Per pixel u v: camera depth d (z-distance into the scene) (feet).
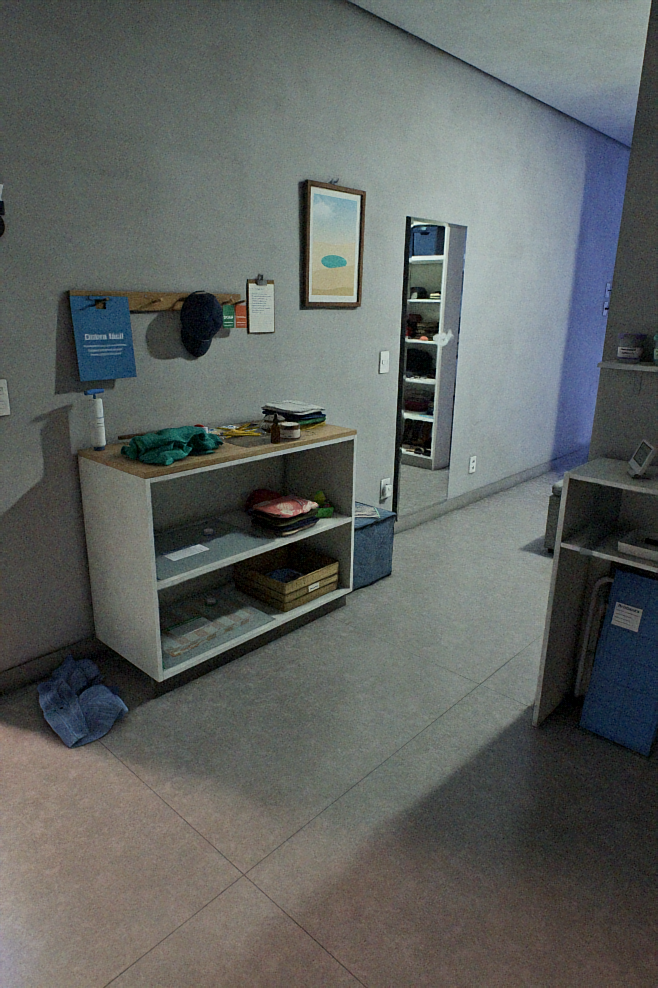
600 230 17.897
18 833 5.825
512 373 15.849
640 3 9.415
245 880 5.391
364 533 10.585
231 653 8.611
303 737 7.164
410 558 12.202
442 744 7.086
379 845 5.758
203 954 4.777
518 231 14.632
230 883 5.361
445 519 14.423
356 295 11.026
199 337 8.605
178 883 5.353
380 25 10.169
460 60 11.819
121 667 8.460
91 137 7.269
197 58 8.011
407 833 5.893
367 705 7.748
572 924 5.054
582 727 7.408
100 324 7.712
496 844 5.789
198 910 5.120
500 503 15.638
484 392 15.028
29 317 7.183
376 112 10.508
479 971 4.687
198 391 9.073
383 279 11.514
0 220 6.723
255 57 8.620
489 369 14.975
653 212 6.437
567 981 4.628
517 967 4.720
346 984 4.584
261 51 8.668
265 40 8.678
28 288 7.111
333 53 9.589
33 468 7.573
